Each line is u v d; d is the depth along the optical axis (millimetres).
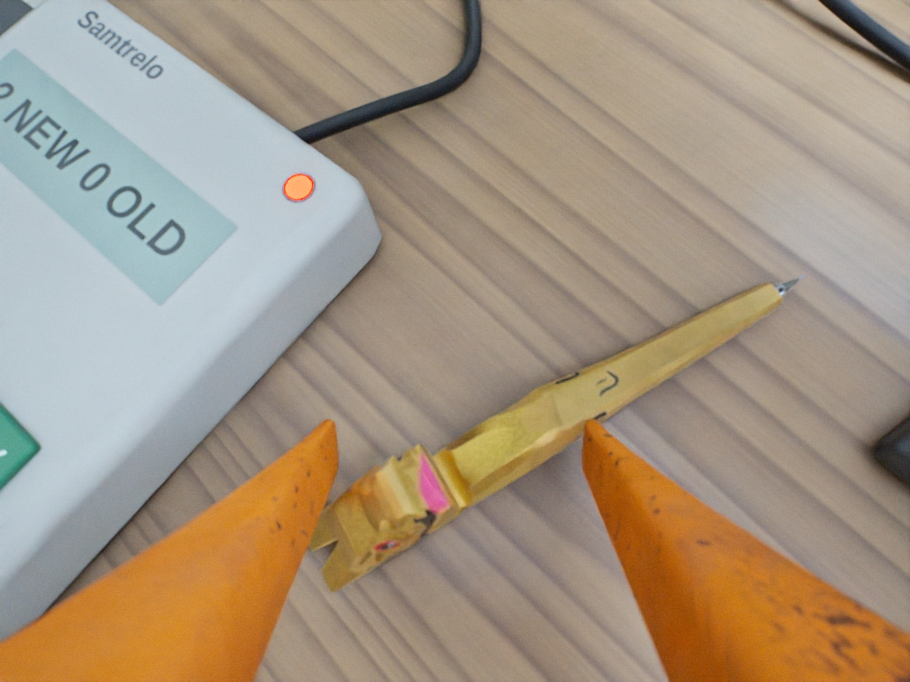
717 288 191
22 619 163
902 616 159
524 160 211
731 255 194
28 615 164
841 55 215
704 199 201
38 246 169
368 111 203
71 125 180
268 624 102
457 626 167
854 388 178
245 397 192
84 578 179
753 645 73
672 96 215
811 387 180
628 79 218
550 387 163
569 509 174
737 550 92
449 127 218
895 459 162
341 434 186
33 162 177
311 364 194
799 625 74
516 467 158
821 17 220
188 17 244
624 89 217
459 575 171
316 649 168
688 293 192
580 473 177
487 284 198
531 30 229
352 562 149
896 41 205
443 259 202
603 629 164
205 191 170
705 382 182
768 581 84
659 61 220
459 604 169
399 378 190
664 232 199
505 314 194
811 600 79
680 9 226
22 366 157
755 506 171
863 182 199
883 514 167
